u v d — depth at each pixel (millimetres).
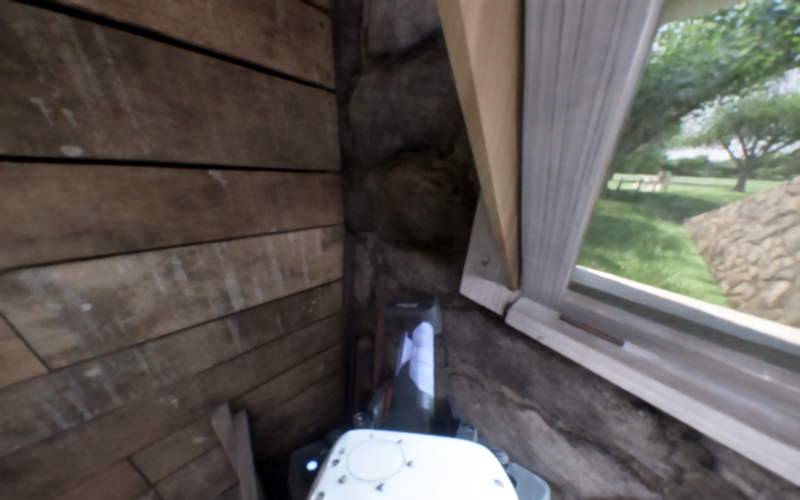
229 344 604
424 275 471
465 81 101
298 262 654
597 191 148
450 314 449
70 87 331
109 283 420
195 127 426
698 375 213
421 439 127
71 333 411
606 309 230
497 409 403
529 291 288
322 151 595
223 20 406
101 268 408
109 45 341
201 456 663
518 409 375
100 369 454
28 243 350
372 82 464
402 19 365
